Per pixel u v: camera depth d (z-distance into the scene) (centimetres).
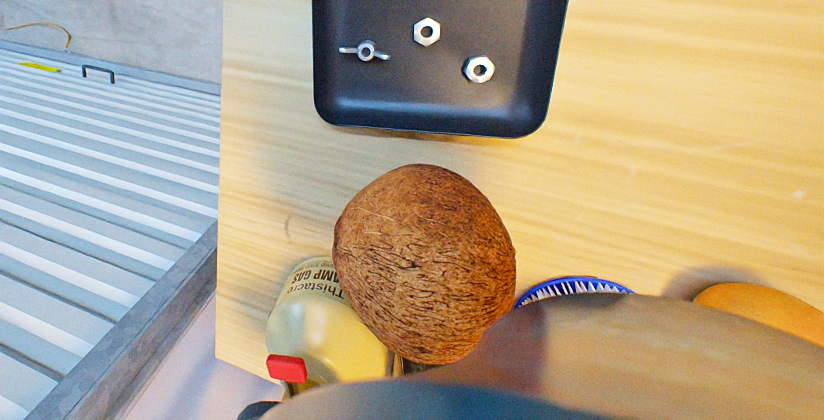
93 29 147.0
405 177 21.3
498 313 18.1
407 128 24.8
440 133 24.1
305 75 28.2
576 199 24.7
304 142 30.0
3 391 33.6
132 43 143.0
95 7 143.4
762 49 19.5
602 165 23.6
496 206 26.6
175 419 37.3
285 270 34.9
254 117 30.8
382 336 19.4
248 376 43.0
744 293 20.8
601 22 21.3
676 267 24.0
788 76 19.5
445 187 20.0
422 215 18.7
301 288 29.0
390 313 18.4
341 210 30.9
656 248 24.1
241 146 32.1
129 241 54.4
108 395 34.9
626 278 25.2
